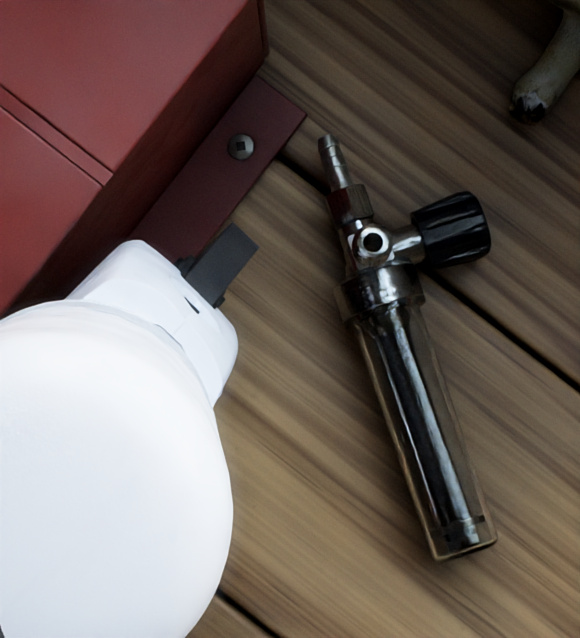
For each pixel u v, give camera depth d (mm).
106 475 357
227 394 687
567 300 685
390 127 687
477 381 685
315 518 686
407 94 687
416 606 685
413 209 687
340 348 687
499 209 686
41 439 355
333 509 686
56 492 356
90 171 563
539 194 686
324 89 688
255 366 687
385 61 687
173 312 500
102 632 361
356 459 686
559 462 685
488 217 686
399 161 687
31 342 362
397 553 685
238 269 579
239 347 687
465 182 686
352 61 688
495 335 686
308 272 687
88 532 358
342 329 687
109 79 564
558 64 670
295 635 686
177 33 563
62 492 356
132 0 564
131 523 358
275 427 687
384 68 687
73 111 564
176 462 360
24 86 564
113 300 498
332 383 686
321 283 687
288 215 687
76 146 564
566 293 685
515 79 686
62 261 606
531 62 686
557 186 686
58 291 637
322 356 687
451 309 686
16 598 358
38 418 355
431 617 685
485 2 687
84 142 564
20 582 358
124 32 564
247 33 617
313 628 686
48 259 565
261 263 687
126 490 357
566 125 686
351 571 686
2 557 357
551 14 686
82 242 614
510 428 685
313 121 688
